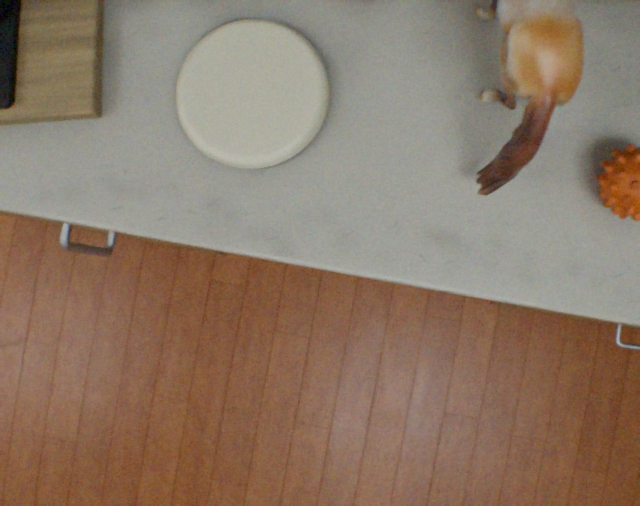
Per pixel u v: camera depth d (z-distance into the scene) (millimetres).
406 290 1351
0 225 1361
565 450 1329
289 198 497
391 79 503
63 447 1330
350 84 503
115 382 1339
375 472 1327
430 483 1325
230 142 485
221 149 485
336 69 504
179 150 500
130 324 1347
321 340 1345
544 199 497
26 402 1336
